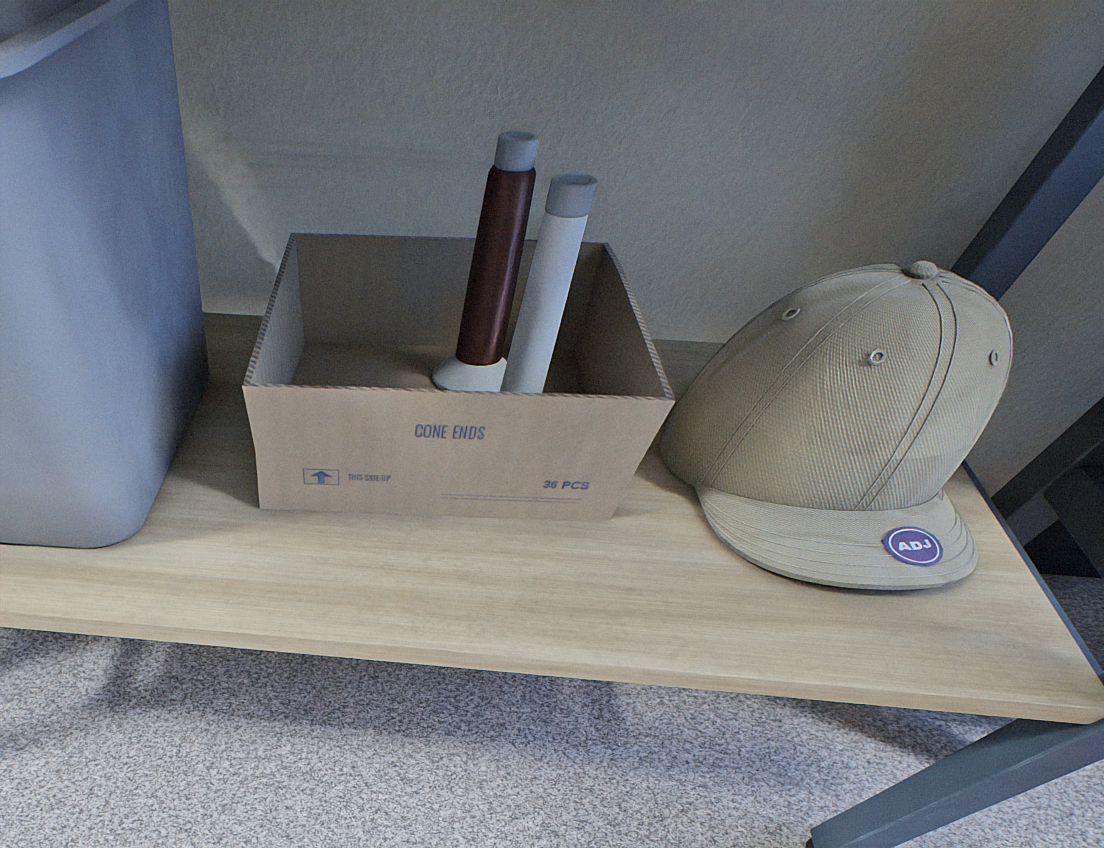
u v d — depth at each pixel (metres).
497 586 0.385
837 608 0.377
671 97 0.451
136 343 0.359
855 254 0.519
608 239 0.529
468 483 0.399
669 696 0.666
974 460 0.661
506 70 0.448
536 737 0.637
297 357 0.516
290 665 0.687
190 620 0.368
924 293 0.344
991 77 0.425
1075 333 0.550
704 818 0.588
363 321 0.519
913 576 0.371
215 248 0.567
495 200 0.393
